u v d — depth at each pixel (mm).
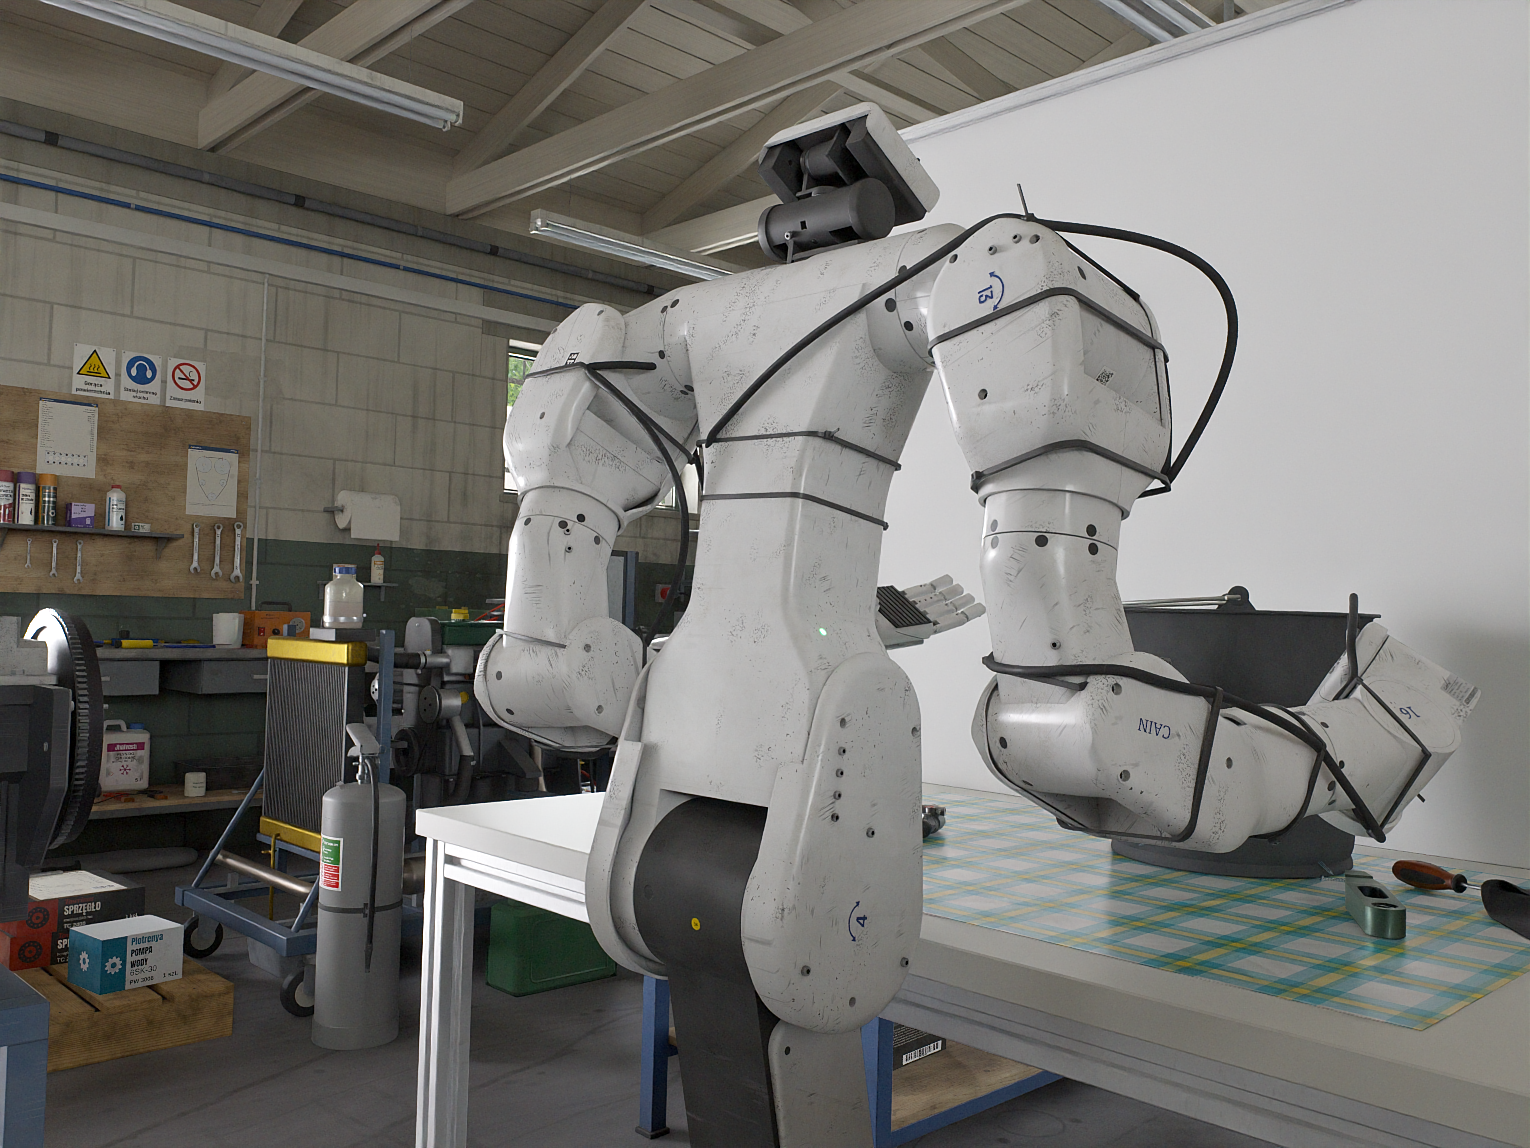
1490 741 1406
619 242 5817
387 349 6094
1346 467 1531
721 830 936
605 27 5485
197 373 5476
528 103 5892
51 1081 2819
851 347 926
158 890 4702
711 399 1016
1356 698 932
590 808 1621
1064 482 782
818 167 1036
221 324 5551
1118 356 839
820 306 947
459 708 3855
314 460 5840
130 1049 2987
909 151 1014
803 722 892
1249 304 1627
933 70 6390
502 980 3560
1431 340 1468
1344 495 1532
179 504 5407
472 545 6409
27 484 4922
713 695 959
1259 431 1611
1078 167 1819
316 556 5843
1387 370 1502
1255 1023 810
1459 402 1444
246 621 5363
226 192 5566
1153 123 1737
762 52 4717
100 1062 2942
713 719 955
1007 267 809
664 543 7274
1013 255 808
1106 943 1000
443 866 1543
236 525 5573
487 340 6473
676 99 5067
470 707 3967
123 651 4756
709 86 4926
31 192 5040
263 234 5635
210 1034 3114
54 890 3347
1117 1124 2740
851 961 888
